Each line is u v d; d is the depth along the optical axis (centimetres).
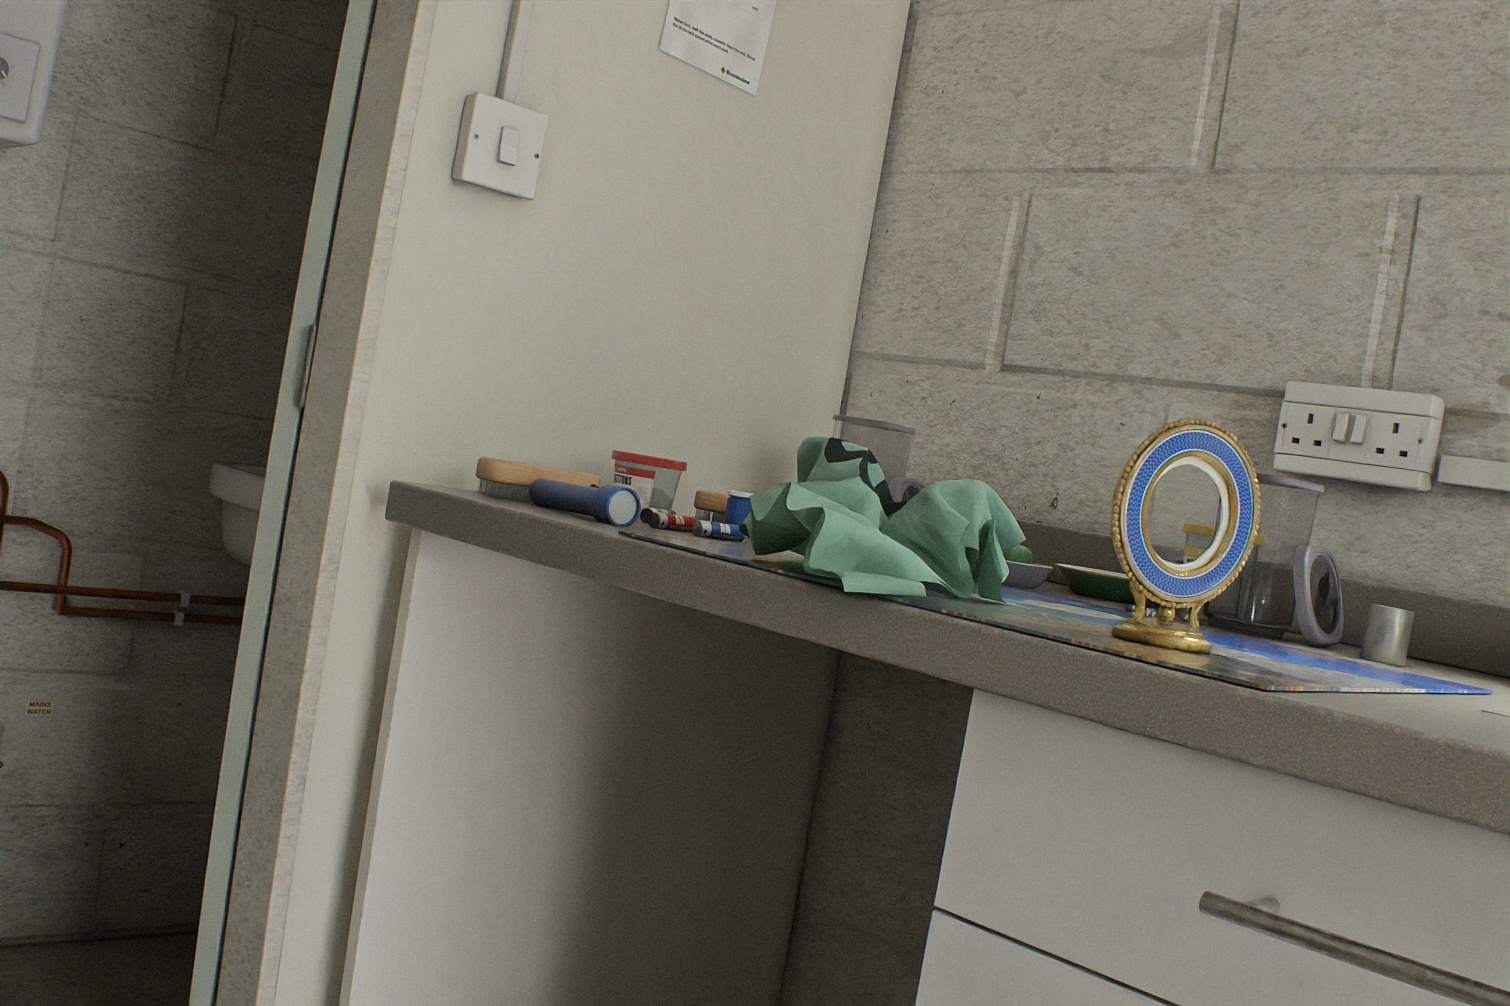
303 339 145.2
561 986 156.8
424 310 142.8
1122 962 83.4
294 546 142.3
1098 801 85.7
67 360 228.7
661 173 160.7
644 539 112.1
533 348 152.3
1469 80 134.4
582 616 152.3
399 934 141.6
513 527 122.5
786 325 177.0
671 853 165.5
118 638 240.5
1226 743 76.9
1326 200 143.5
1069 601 123.3
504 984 151.4
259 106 245.1
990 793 91.0
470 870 146.6
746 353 173.1
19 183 219.8
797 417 180.3
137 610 242.5
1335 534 139.6
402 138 138.1
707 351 168.8
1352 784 71.9
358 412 138.9
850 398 185.1
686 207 163.8
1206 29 154.9
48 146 222.0
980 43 176.4
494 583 144.1
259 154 246.8
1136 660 82.4
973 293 173.2
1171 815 82.4
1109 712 82.0
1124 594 141.0
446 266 143.8
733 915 173.9
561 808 153.7
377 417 140.8
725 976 174.4
